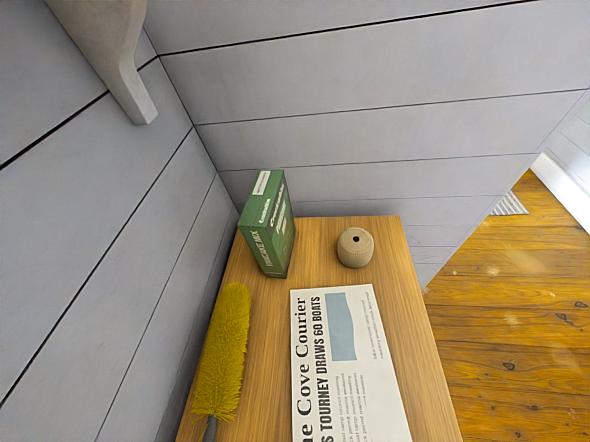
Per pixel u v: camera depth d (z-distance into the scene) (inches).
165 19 12.77
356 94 15.16
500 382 39.05
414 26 12.19
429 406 13.25
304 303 17.54
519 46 12.51
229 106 16.50
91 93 10.16
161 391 13.98
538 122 15.68
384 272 18.74
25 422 7.75
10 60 7.56
